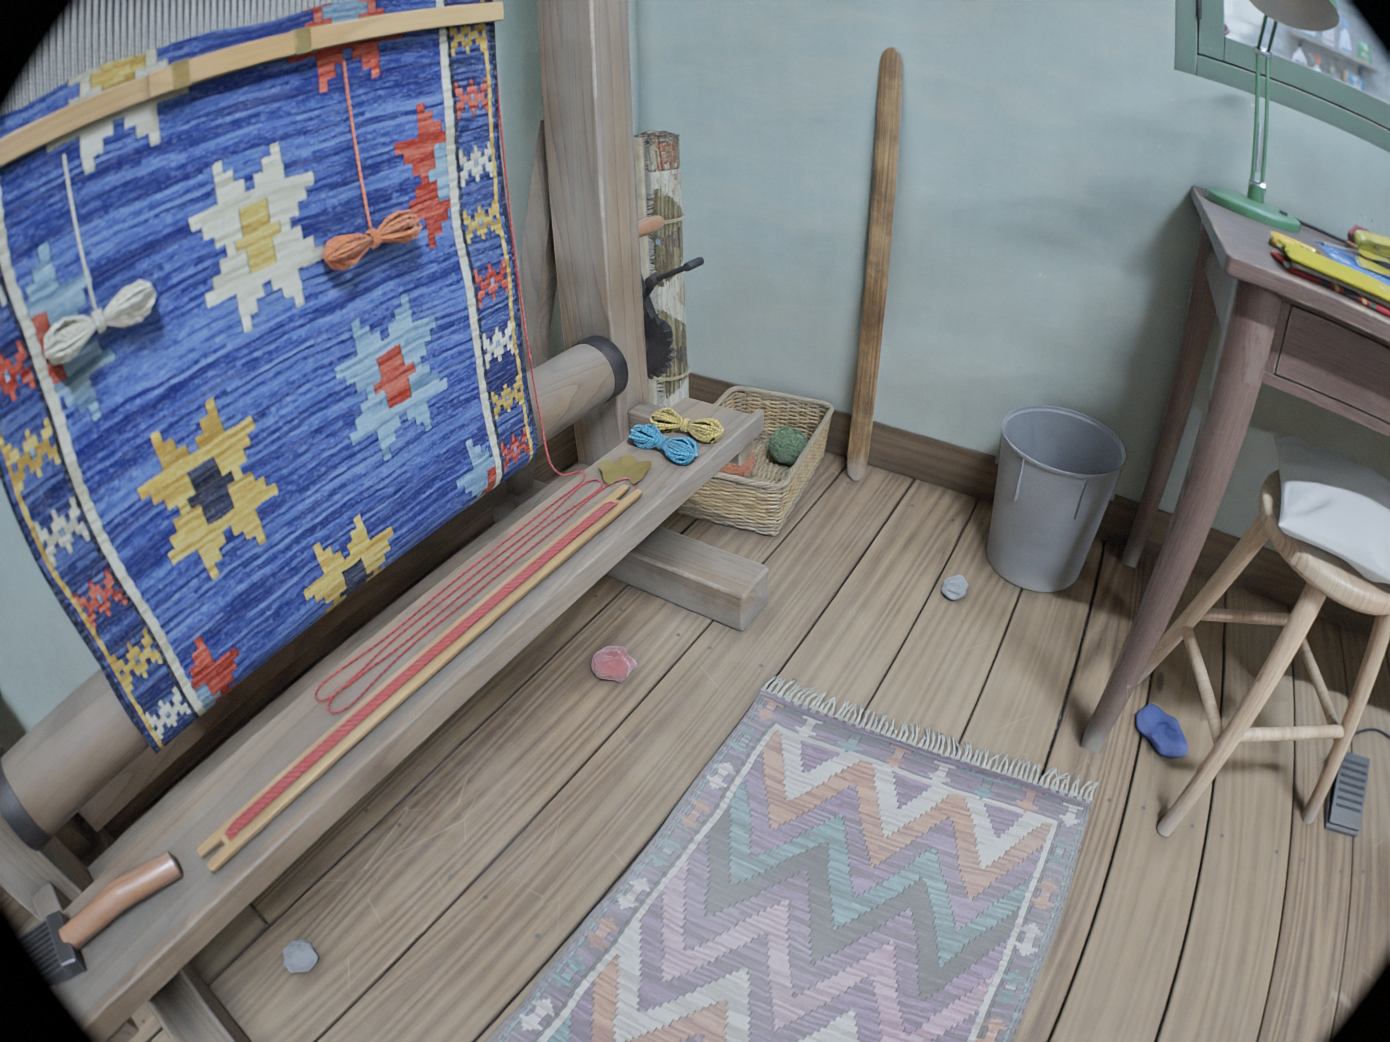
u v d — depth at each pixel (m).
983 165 1.168
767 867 0.874
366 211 0.592
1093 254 1.138
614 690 1.136
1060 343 1.262
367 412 0.689
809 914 0.814
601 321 1.057
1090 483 1.122
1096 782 0.933
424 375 0.741
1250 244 0.613
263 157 0.488
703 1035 0.683
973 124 1.135
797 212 1.423
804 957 0.765
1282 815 0.811
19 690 0.639
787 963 0.759
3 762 0.400
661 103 1.439
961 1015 0.676
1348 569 0.617
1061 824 0.883
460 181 0.691
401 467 0.750
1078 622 1.213
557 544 0.827
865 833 0.908
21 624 0.640
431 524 0.818
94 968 0.351
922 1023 0.675
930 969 0.734
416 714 0.628
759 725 1.069
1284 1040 0.507
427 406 0.758
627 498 0.903
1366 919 0.601
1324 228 0.836
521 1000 0.716
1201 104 0.872
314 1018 0.648
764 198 1.445
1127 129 0.980
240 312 0.526
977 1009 0.679
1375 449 0.938
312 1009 0.658
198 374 0.507
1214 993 0.613
